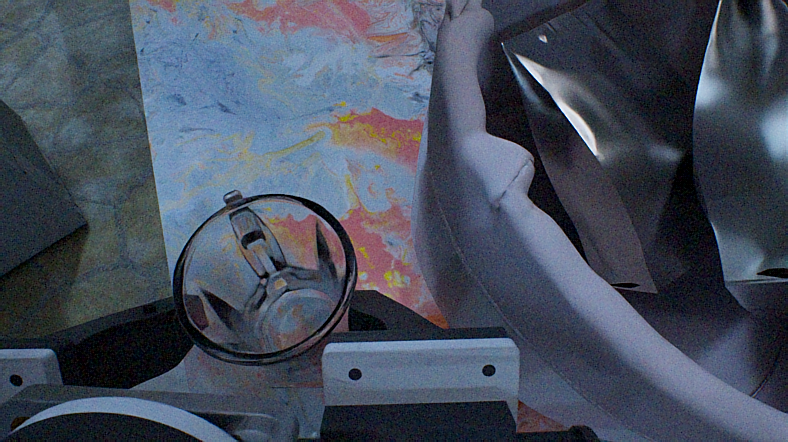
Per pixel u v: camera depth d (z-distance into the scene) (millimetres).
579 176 229
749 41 187
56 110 1353
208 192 288
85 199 1209
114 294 1084
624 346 100
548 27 234
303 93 330
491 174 121
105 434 59
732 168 163
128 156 1278
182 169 296
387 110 324
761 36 179
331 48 353
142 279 1104
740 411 92
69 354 99
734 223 159
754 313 196
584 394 134
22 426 65
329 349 92
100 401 67
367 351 91
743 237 156
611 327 101
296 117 319
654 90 225
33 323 1045
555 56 225
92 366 126
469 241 145
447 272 194
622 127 213
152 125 313
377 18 371
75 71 1432
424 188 192
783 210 148
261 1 379
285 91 330
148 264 1123
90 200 1207
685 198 220
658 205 213
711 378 96
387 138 312
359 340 96
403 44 357
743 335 249
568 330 114
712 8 247
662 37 269
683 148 215
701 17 254
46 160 1215
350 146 308
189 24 363
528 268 116
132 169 1257
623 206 212
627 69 228
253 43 354
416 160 304
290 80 336
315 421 226
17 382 92
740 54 183
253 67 341
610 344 102
